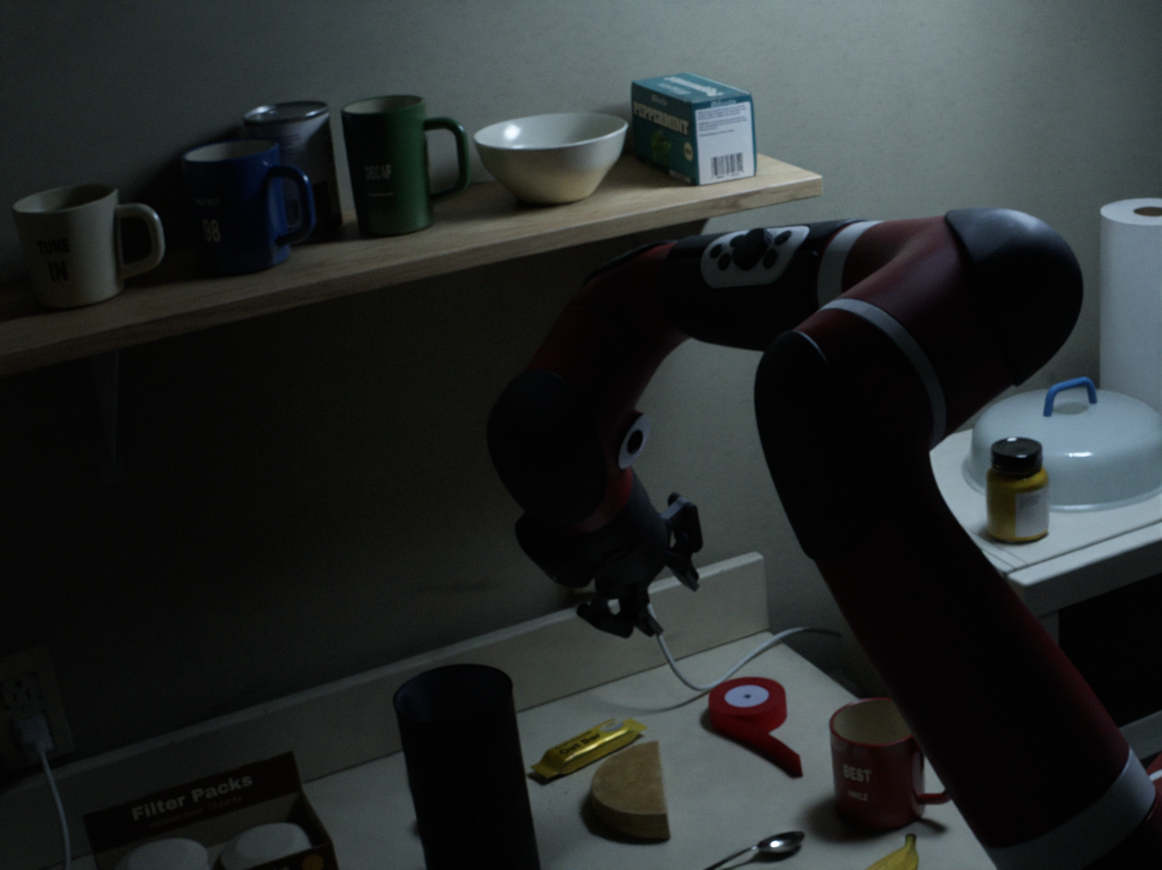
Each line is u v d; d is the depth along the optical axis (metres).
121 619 1.638
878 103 1.961
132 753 1.650
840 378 1.030
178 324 1.386
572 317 1.386
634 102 1.746
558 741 1.849
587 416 1.357
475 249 1.522
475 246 1.521
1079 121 2.132
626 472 1.434
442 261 1.507
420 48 1.638
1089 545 1.792
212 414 1.632
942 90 2.004
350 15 1.587
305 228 1.467
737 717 1.848
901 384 1.040
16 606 1.570
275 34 1.552
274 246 1.477
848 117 1.944
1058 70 2.089
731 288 1.283
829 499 1.033
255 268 1.469
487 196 1.668
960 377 1.070
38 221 1.359
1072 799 1.069
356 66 1.607
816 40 1.889
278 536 1.711
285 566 1.725
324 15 1.573
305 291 1.442
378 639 1.811
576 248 1.805
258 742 1.726
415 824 1.711
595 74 1.754
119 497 1.601
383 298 1.699
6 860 1.599
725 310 1.291
